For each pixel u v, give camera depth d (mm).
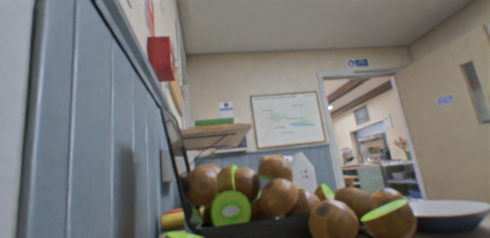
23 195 159
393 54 3219
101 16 326
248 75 2869
